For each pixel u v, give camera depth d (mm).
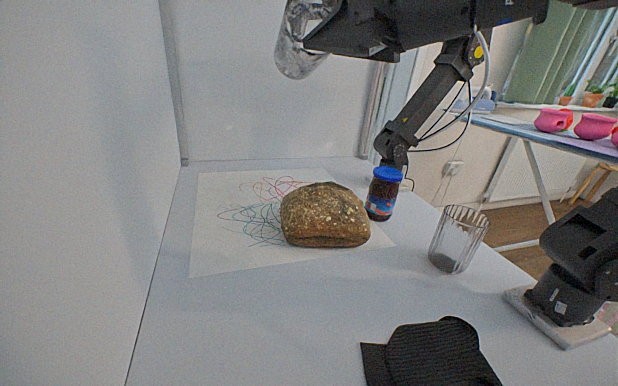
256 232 487
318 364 286
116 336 244
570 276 335
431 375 278
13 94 139
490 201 2188
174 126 664
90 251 207
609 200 300
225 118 738
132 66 350
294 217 441
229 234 475
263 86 729
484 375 280
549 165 2226
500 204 2390
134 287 300
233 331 312
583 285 318
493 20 211
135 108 350
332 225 438
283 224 457
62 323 167
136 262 312
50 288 158
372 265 434
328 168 805
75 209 190
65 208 178
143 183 363
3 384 121
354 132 883
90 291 203
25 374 134
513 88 1589
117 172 273
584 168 2605
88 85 223
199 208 544
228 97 715
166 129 556
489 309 373
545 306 352
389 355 294
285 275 398
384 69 1675
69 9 201
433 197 2061
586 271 294
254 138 790
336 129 858
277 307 347
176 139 682
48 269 157
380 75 795
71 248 182
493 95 1449
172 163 599
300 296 366
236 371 273
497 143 2012
